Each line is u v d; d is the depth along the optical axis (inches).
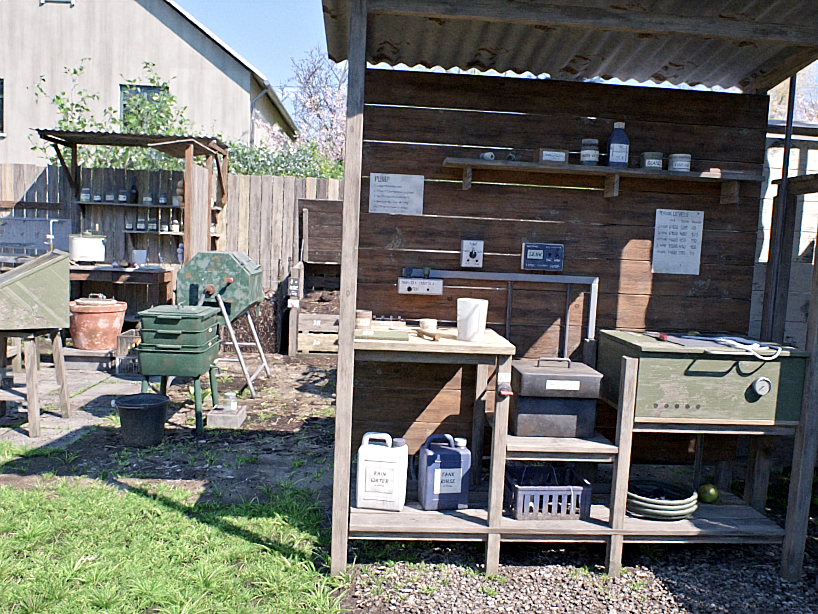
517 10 87.69
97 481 125.51
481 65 112.23
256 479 131.92
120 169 299.30
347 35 103.66
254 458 142.34
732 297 114.36
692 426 96.90
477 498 106.83
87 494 118.16
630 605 90.18
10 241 299.10
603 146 110.37
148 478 129.34
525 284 111.90
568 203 110.97
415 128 108.21
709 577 99.25
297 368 246.50
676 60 107.61
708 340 102.36
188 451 146.55
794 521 97.31
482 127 108.85
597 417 115.03
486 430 114.05
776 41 90.66
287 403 193.87
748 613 89.10
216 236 302.26
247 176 303.05
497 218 110.80
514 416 99.52
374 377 111.93
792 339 125.64
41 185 297.82
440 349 91.65
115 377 215.77
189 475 132.26
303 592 87.22
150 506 111.86
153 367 158.18
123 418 145.99
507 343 95.14
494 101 108.54
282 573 93.51
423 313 111.34
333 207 281.38
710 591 94.79
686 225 112.53
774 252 110.11
